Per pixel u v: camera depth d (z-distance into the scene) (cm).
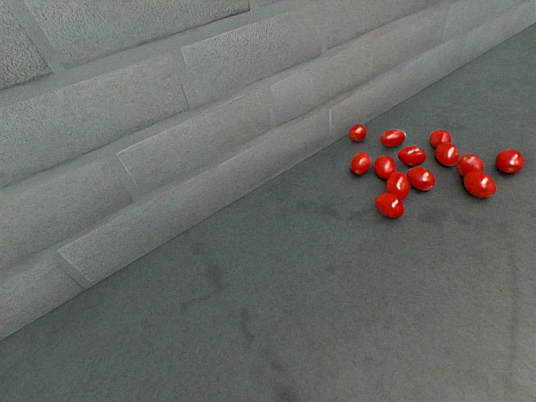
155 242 44.0
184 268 40.6
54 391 31.0
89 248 38.1
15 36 25.3
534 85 61.9
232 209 48.3
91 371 31.9
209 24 34.2
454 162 45.4
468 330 28.5
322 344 29.9
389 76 59.6
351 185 47.7
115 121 33.0
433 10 58.1
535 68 67.5
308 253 38.9
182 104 36.6
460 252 35.1
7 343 36.5
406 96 66.8
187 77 35.6
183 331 33.6
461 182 43.9
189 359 31.0
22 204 31.3
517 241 34.9
